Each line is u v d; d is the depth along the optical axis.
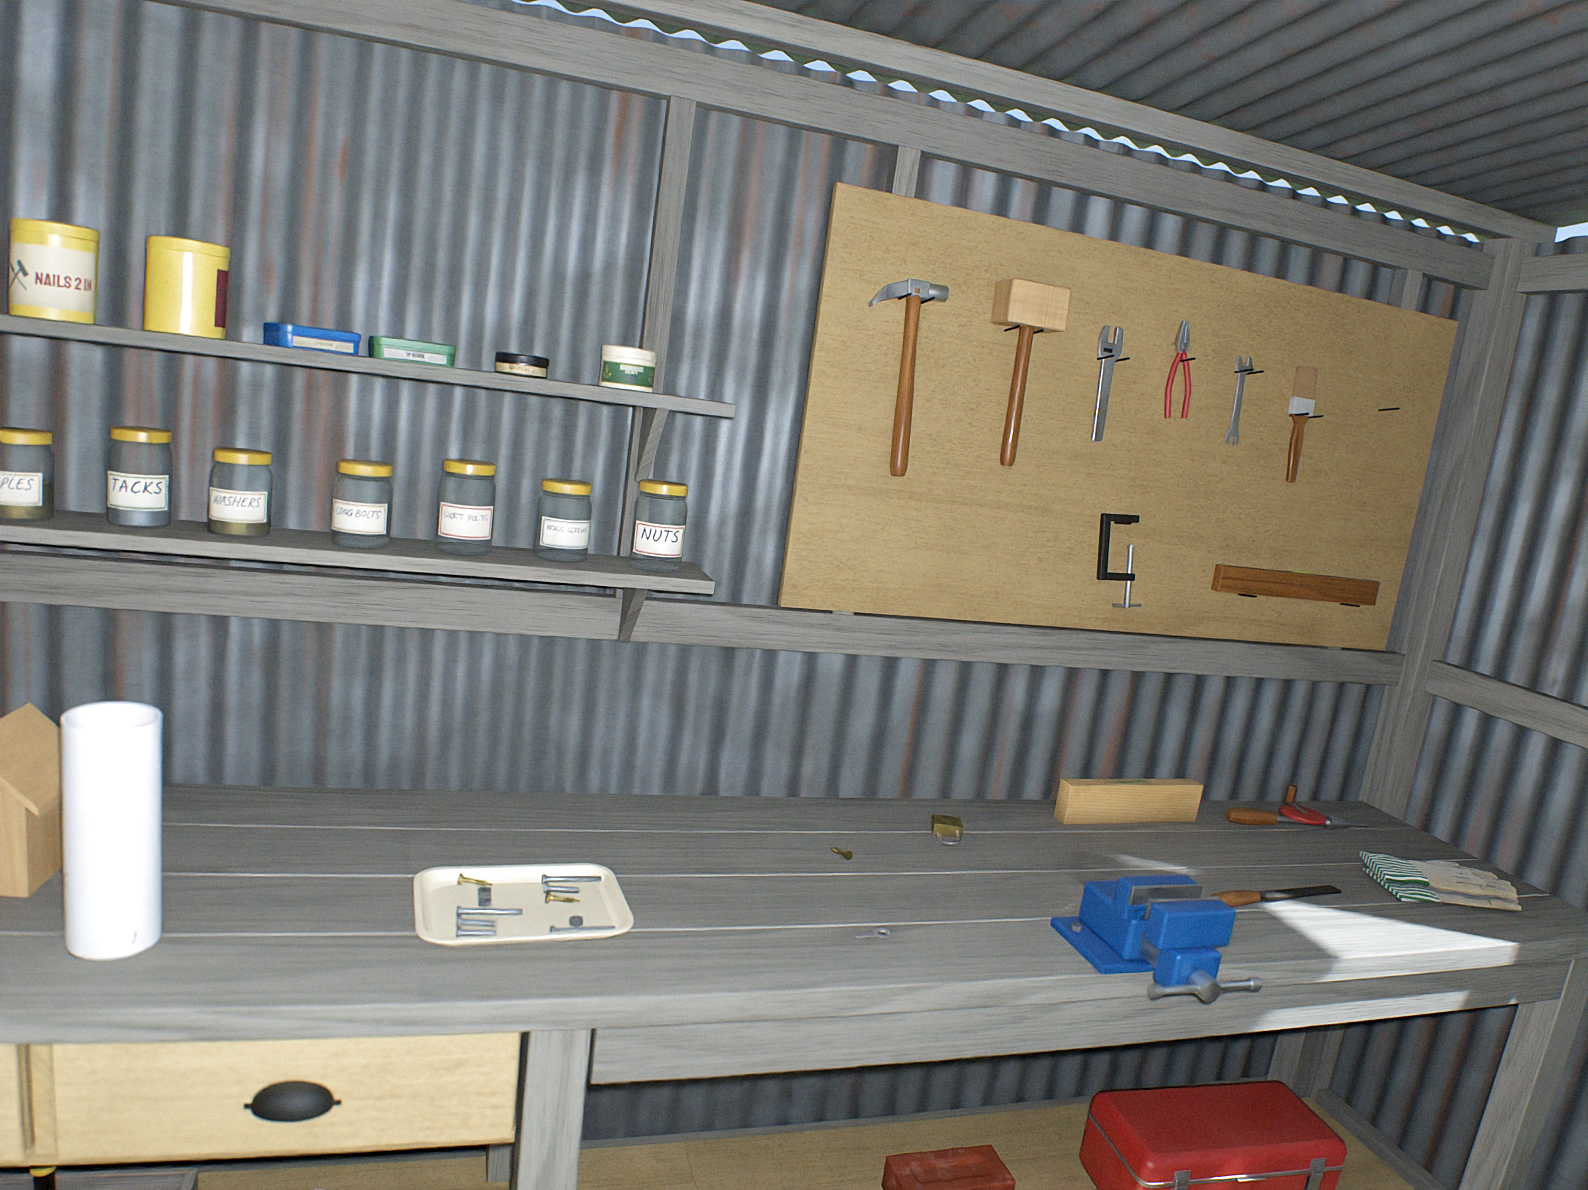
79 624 1.496
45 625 1.490
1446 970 1.555
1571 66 1.413
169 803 1.464
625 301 1.623
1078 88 1.690
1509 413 2.080
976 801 1.931
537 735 1.732
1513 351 2.065
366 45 1.446
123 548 1.309
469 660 1.679
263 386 1.509
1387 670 2.189
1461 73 1.489
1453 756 2.146
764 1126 2.029
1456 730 2.143
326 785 1.645
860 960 1.309
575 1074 1.191
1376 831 2.046
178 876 1.272
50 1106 1.041
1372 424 2.012
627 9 1.488
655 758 1.797
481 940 1.204
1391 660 2.187
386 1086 1.123
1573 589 1.927
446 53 1.457
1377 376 1.992
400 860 1.402
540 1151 1.199
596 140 1.563
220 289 1.331
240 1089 1.076
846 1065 1.297
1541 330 2.030
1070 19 1.475
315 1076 1.097
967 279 1.709
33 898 1.170
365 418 1.556
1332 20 1.381
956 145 1.680
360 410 1.547
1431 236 2.036
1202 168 1.872
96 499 1.476
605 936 1.272
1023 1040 1.370
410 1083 1.130
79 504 1.463
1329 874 1.791
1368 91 1.590
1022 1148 2.002
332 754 1.637
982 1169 1.851
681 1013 1.185
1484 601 2.108
